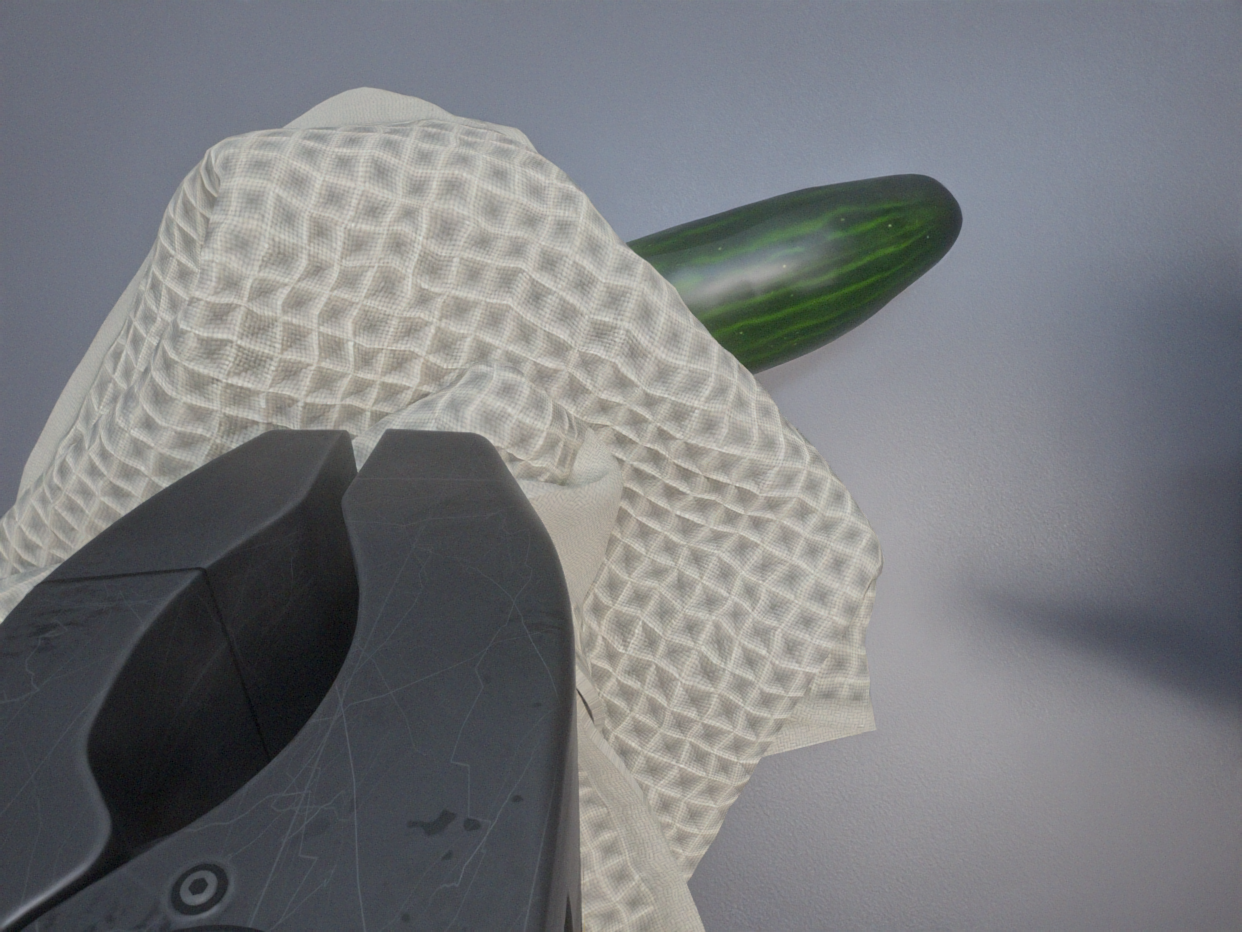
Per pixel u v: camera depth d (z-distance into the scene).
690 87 0.253
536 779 0.095
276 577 0.133
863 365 0.251
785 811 0.247
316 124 0.216
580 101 0.253
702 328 0.206
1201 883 0.246
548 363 0.204
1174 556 0.249
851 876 0.246
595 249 0.197
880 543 0.249
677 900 0.229
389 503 0.134
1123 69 0.253
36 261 0.252
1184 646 0.248
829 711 0.239
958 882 0.246
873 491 0.250
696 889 0.246
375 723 0.099
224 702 0.129
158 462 0.195
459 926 0.084
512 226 0.196
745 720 0.227
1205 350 0.251
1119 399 0.250
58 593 0.114
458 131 0.205
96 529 0.210
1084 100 0.253
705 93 0.253
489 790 0.094
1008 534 0.249
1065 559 0.249
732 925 0.246
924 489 0.250
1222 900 0.246
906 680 0.248
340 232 0.185
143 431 0.192
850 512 0.222
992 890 0.246
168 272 0.208
